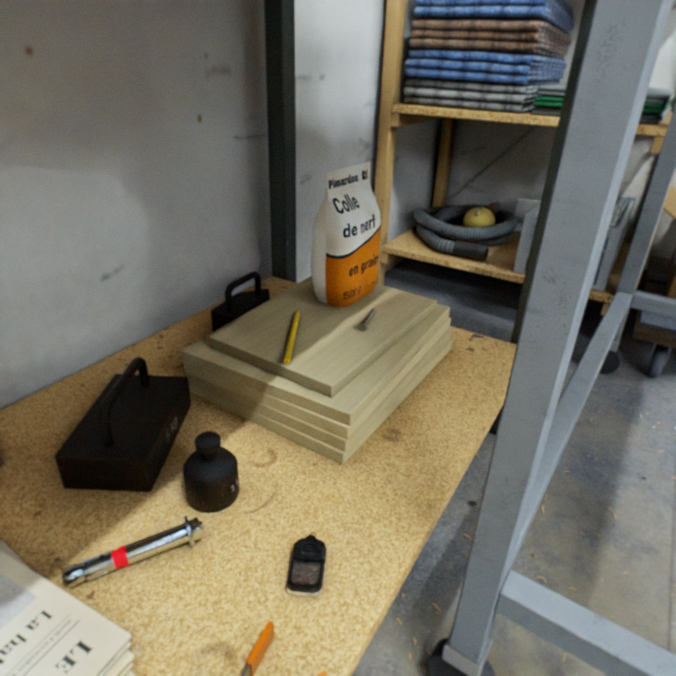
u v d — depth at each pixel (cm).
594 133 29.0
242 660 41.2
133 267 84.4
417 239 157.8
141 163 80.3
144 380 65.4
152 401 63.3
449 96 128.3
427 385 76.7
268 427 66.3
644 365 123.3
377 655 61.5
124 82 74.2
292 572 47.0
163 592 46.1
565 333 34.2
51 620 41.5
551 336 34.9
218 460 53.6
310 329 71.9
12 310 69.3
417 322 77.5
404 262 179.8
